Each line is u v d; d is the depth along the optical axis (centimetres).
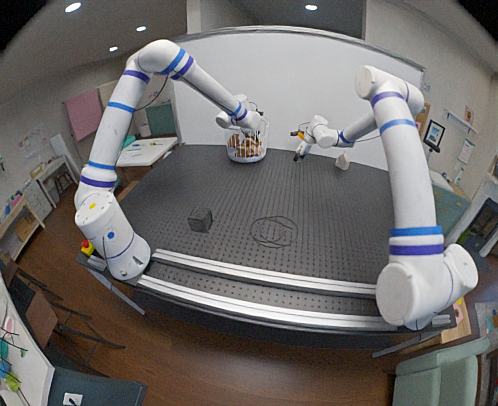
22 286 100.6
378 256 73.2
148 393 88.2
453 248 34.3
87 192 51.0
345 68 83.5
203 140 148.3
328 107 108.5
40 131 166.6
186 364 107.6
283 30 72.2
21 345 24.8
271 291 64.3
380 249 75.8
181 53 40.2
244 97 90.3
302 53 83.4
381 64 71.6
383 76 33.0
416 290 28.9
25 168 159.9
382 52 64.4
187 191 103.5
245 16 160.8
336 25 168.8
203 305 58.8
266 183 108.0
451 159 131.3
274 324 56.3
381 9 50.6
